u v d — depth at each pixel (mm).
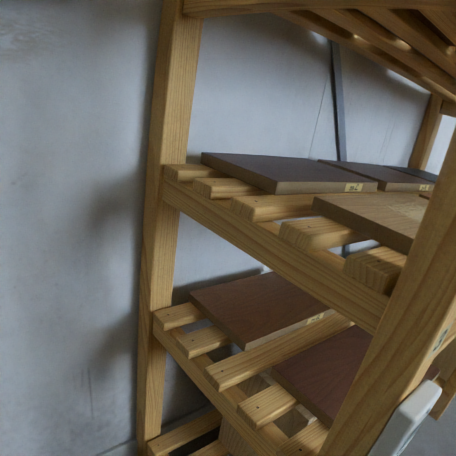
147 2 420
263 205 381
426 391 284
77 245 523
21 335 525
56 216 482
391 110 907
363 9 374
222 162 499
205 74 527
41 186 450
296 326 630
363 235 380
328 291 319
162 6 429
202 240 686
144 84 475
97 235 538
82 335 603
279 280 763
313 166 605
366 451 304
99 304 598
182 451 923
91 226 525
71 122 437
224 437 800
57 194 469
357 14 433
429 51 481
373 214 362
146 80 474
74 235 513
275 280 759
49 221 479
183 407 910
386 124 921
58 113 421
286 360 527
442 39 454
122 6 404
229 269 777
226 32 513
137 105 484
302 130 723
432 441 1078
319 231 334
